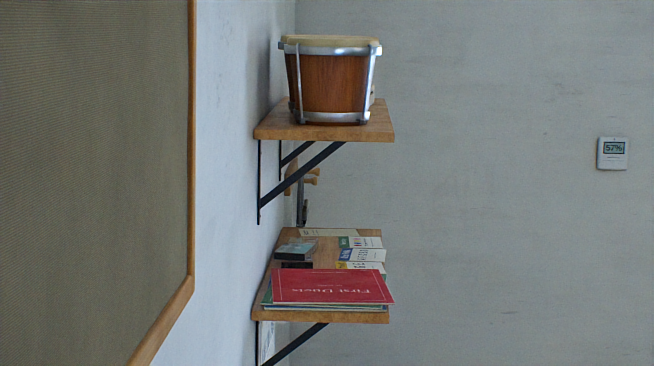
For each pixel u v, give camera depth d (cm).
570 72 362.2
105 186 61.8
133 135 69.0
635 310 371.7
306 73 232.5
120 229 66.2
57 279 53.0
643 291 370.8
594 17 359.8
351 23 361.9
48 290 51.4
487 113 364.5
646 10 359.1
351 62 231.0
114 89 63.1
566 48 361.2
